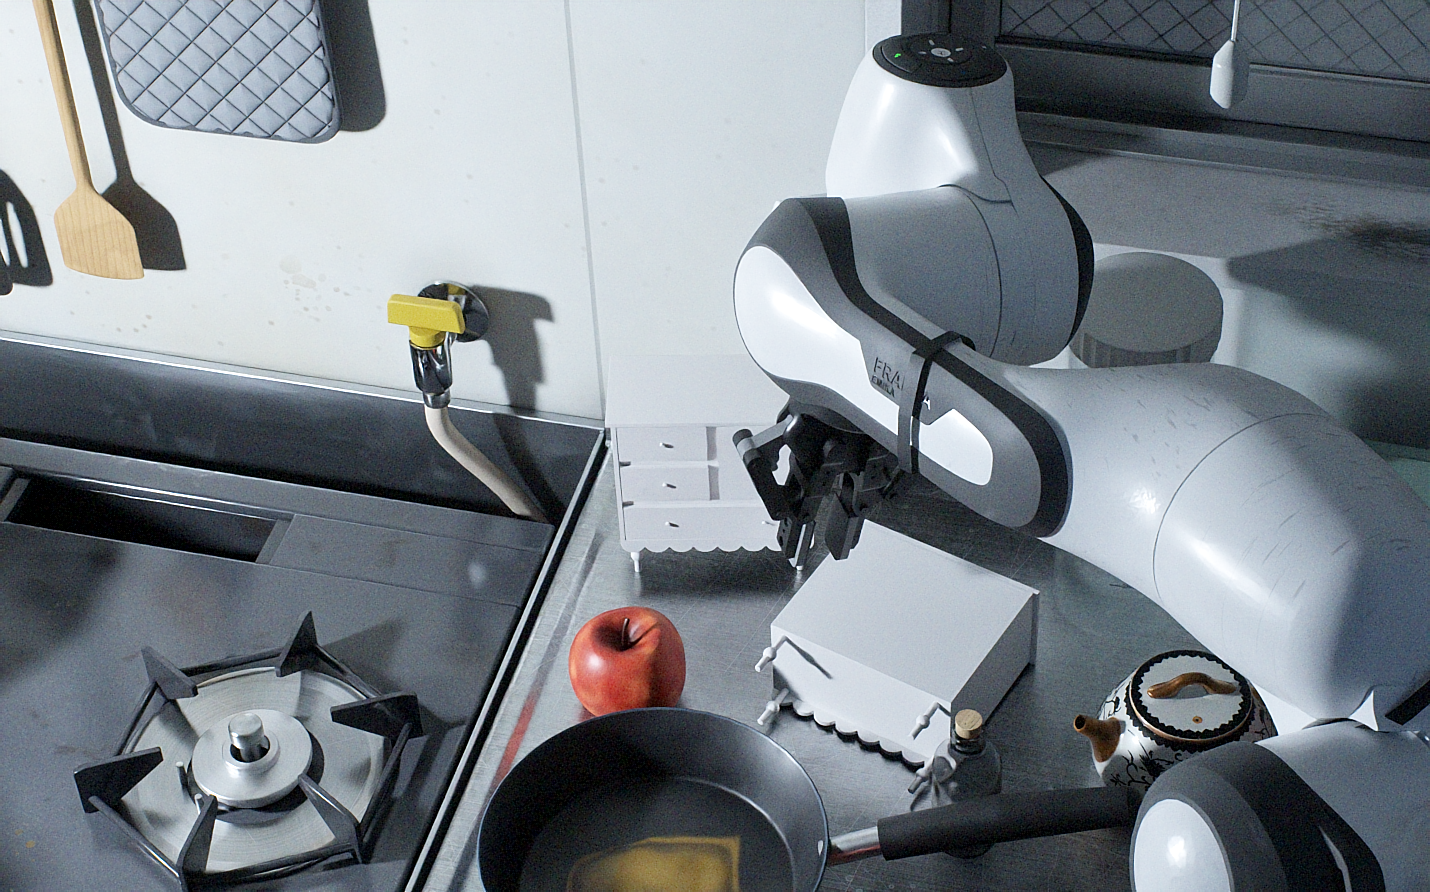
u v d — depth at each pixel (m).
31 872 1.670
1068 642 1.715
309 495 1.901
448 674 1.774
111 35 1.719
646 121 1.690
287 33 1.680
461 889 1.593
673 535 1.746
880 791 1.634
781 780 1.605
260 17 1.678
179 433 1.979
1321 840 1.055
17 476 1.936
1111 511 1.195
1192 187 1.694
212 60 1.710
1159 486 1.174
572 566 1.773
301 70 1.697
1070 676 1.695
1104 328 1.564
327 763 1.720
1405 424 1.696
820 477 1.573
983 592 1.662
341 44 1.712
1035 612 1.670
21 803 1.710
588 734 1.626
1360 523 1.110
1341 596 1.097
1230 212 1.675
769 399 1.689
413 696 1.710
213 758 1.707
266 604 1.826
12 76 1.802
